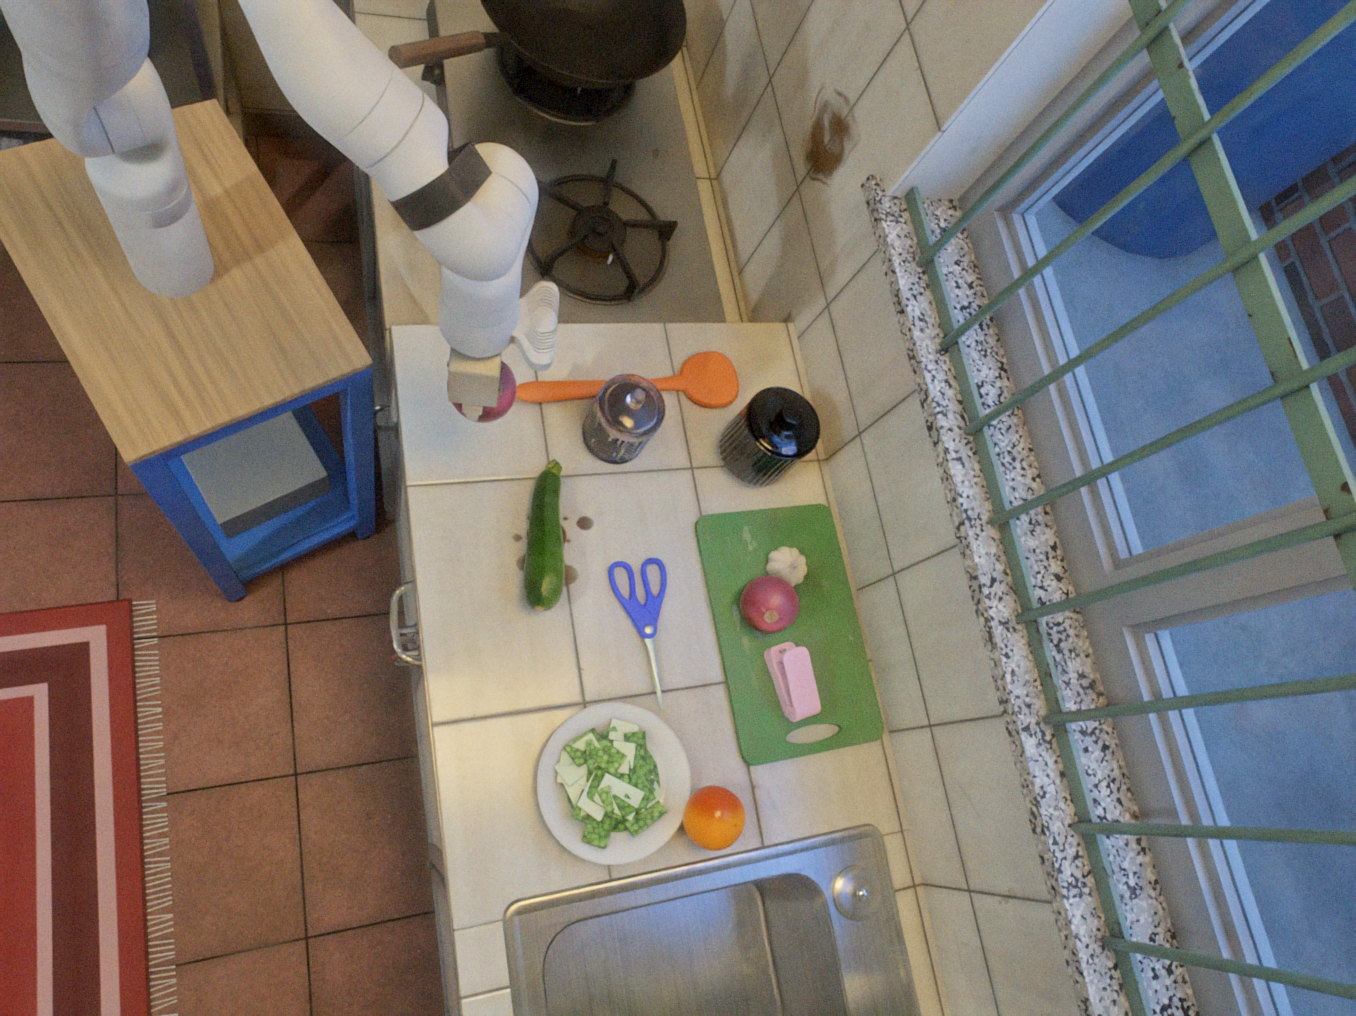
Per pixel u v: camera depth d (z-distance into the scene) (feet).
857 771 3.802
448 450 3.712
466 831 3.288
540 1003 3.176
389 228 4.455
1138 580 2.625
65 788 5.160
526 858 3.319
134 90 2.652
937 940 3.657
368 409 4.138
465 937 3.179
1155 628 2.987
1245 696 2.326
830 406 4.151
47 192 3.540
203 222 3.687
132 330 3.472
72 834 5.103
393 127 1.934
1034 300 3.395
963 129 3.255
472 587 3.569
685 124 5.212
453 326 2.612
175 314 3.539
